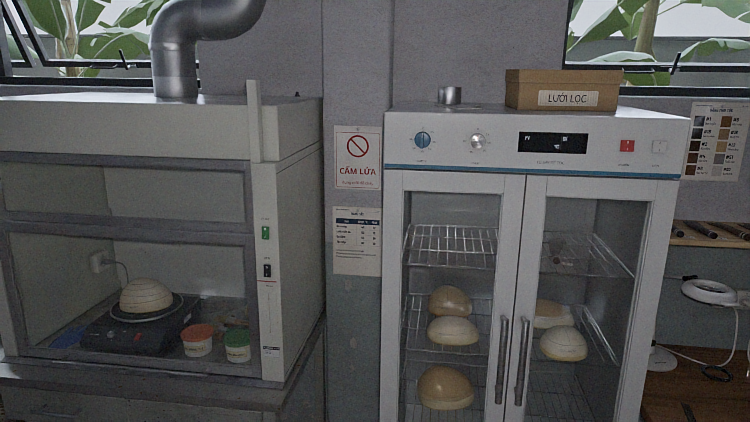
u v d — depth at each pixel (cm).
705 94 190.3
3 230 162.0
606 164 135.8
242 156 147.2
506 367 155.7
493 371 156.7
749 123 180.0
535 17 180.4
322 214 202.0
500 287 149.2
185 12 167.5
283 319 157.4
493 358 155.5
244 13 166.8
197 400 156.6
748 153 182.6
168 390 159.1
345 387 217.6
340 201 195.9
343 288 205.4
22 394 169.5
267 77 199.2
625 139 133.5
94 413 167.4
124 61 234.9
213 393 157.9
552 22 180.1
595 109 150.2
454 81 189.9
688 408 164.3
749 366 189.0
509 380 156.7
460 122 138.1
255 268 153.2
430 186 144.1
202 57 200.6
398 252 150.7
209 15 166.7
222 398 155.5
